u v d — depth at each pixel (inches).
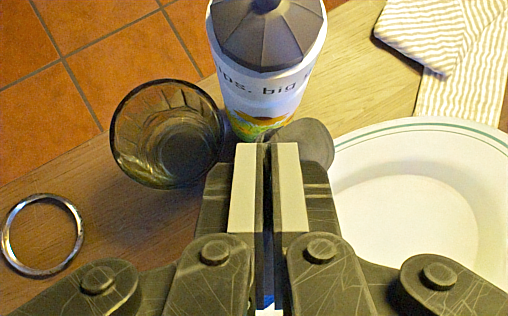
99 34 47.01
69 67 46.33
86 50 46.70
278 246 3.27
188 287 2.70
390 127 15.14
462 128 15.28
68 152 15.55
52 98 45.67
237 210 3.41
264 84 8.82
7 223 14.96
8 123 45.02
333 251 2.87
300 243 3.02
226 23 8.04
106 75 46.37
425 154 15.30
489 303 2.56
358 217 15.52
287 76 8.55
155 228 15.29
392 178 15.80
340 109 16.33
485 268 15.12
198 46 47.37
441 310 2.52
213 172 4.17
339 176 15.05
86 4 47.47
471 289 2.65
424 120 15.22
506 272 14.77
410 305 2.66
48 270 14.47
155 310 2.79
